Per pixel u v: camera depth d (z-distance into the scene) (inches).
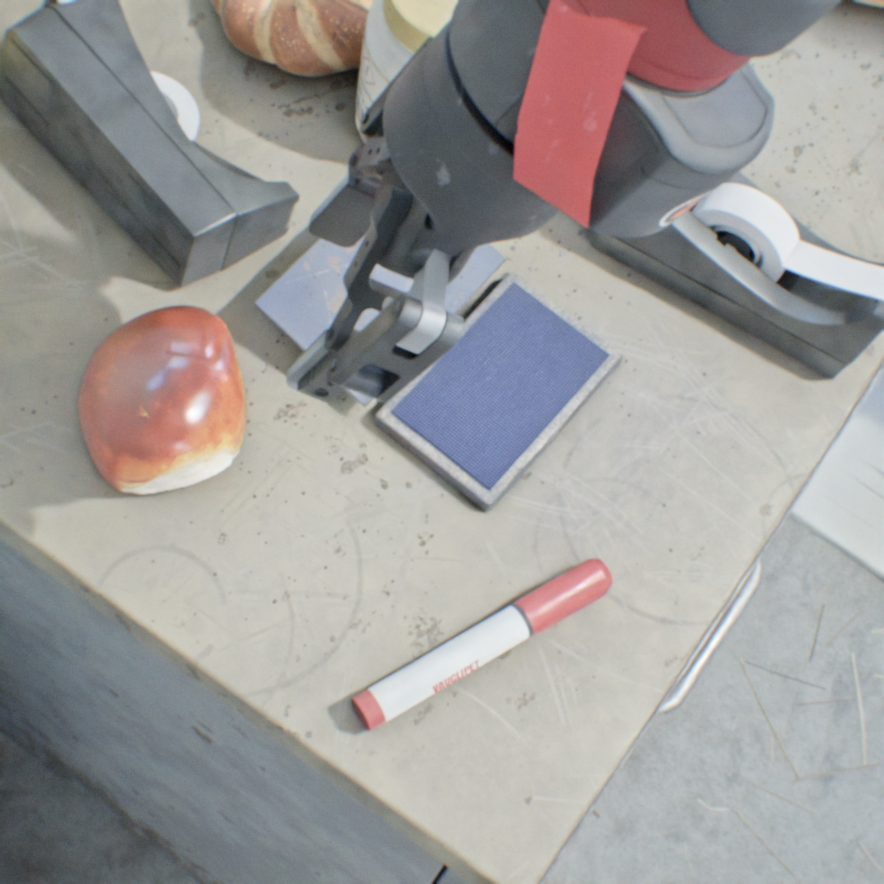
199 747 37.98
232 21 35.04
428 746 30.14
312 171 34.80
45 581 34.49
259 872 46.49
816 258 33.07
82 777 53.39
